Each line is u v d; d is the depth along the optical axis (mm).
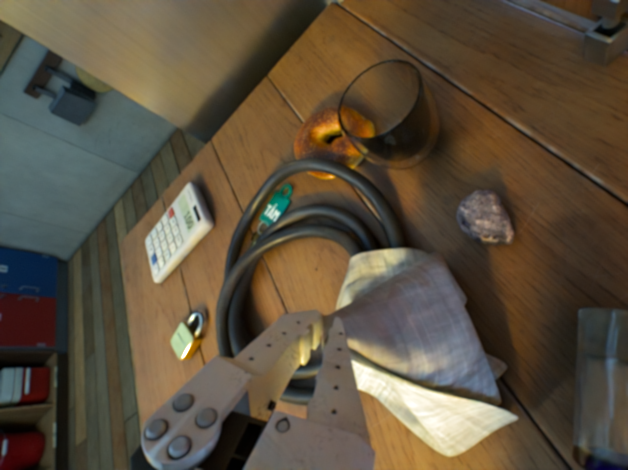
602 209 251
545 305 254
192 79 564
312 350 357
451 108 346
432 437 269
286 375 143
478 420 234
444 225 315
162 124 2660
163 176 2636
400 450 281
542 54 309
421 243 323
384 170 371
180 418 99
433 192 331
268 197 467
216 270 486
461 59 356
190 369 457
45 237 2952
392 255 311
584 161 266
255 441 106
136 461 95
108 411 2141
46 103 2223
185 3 483
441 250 310
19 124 2245
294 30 577
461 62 355
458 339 216
